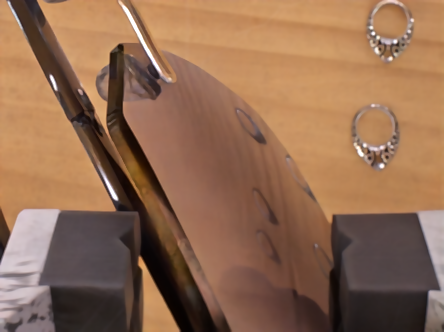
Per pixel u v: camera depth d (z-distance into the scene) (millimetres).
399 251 100
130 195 120
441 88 205
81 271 102
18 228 111
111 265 103
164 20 225
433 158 201
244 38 219
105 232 108
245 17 220
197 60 220
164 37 224
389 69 209
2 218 133
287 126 211
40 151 223
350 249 101
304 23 217
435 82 206
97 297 100
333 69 212
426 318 94
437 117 204
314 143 209
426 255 98
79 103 125
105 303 100
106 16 229
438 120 203
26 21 130
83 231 109
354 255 100
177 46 222
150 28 225
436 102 205
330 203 204
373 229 104
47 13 233
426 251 99
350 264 99
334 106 210
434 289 93
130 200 120
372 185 203
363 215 107
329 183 205
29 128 225
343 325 99
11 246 107
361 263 99
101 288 100
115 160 123
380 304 95
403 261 98
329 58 213
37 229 110
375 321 96
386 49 208
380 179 203
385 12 213
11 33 233
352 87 210
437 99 205
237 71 217
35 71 229
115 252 105
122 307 100
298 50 215
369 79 210
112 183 121
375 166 202
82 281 100
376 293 94
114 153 124
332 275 114
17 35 233
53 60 127
